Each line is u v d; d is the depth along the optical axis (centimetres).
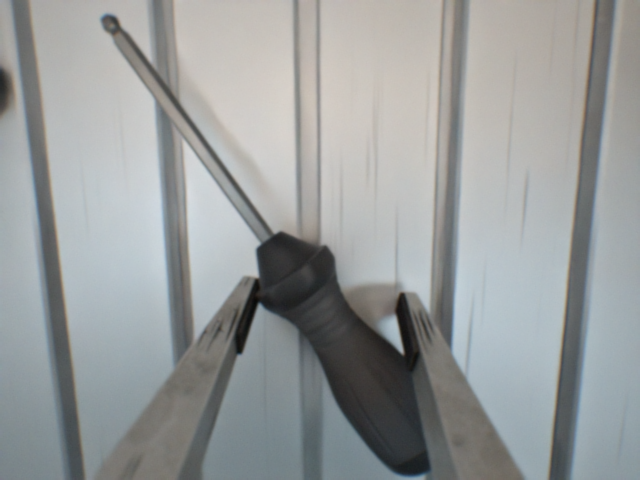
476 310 14.5
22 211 14.5
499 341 14.7
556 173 13.6
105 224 14.4
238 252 14.4
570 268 15.3
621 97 13.2
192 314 14.9
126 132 13.9
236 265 14.5
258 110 13.6
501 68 13.1
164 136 14.2
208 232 14.4
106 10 13.2
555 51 13.0
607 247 14.0
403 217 14.0
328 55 13.2
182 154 14.0
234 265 14.5
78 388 15.5
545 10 12.8
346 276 14.5
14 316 15.1
